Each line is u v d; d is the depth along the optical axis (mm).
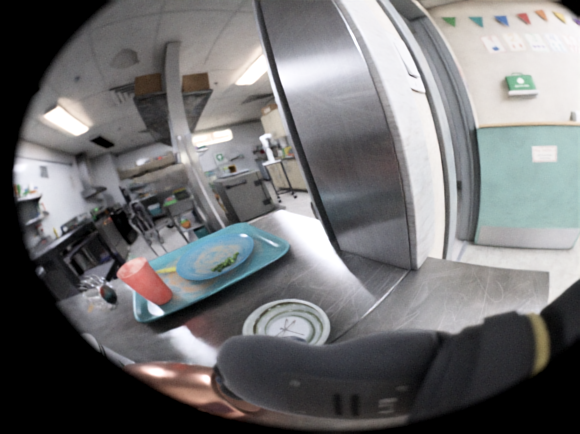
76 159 1419
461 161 1064
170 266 289
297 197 3544
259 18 200
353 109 172
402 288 185
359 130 180
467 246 1161
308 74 186
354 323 145
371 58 134
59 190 755
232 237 397
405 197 180
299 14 142
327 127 205
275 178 4268
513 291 110
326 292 206
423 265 217
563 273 424
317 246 330
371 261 256
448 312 125
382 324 135
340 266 259
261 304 190
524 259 758
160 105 1039
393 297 174
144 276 154
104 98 904
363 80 149
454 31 963
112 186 2687
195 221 1866
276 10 155
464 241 1231
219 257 321
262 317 154
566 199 572
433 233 235
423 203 195
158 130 1641
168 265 293
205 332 124
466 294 140
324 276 241
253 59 1789
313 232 390
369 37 129
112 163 2681
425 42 800
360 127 177
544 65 589
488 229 1031
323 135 215
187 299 186
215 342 109
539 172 686
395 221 199
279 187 4495
